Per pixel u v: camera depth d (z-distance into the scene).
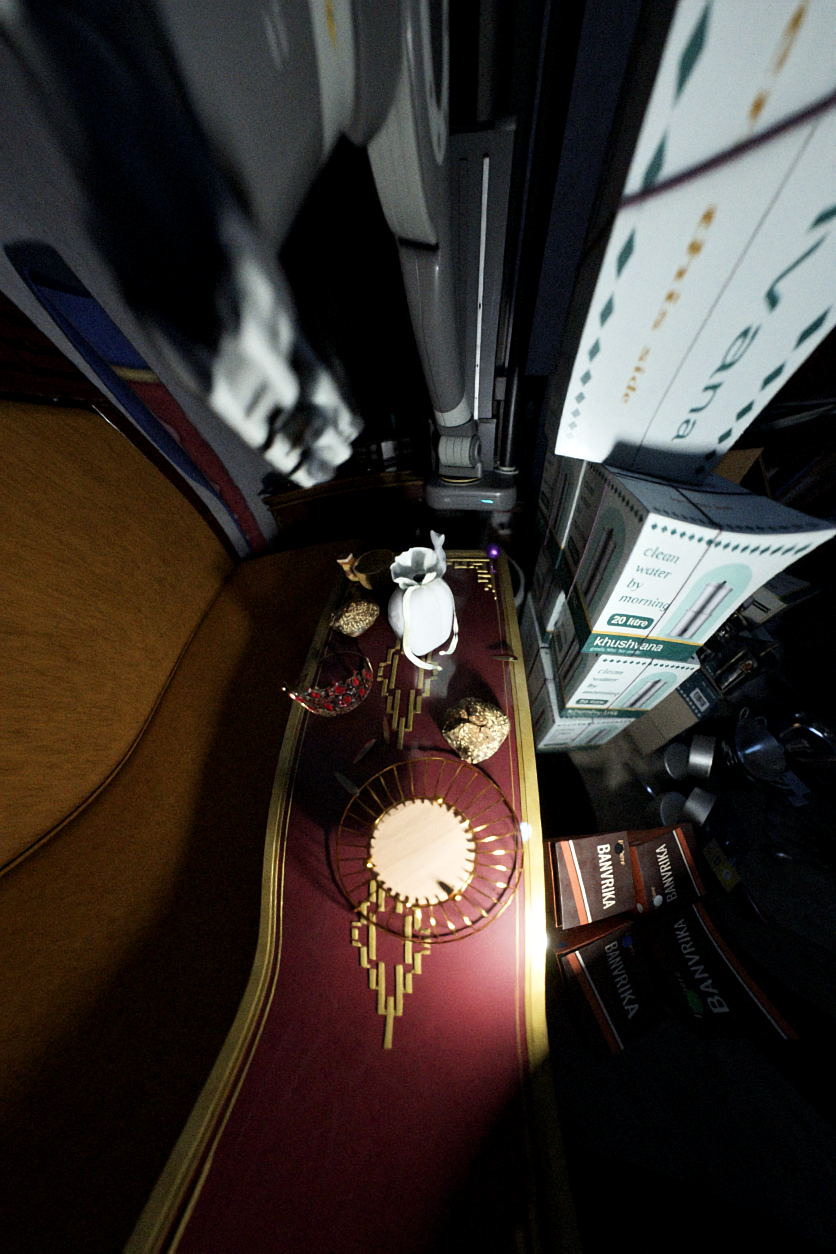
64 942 0.439
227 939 0.428
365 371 0.777
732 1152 0.573
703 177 0.215
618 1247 0.482
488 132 0.404
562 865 0.509
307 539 1.354
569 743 1.000
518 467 1.430
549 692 0.863
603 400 0.284
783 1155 0.580
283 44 0.210
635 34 0.294
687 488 0.328
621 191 0.226
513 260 0.857
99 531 0.575
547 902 0.543
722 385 0.270
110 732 0.578
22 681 0.489
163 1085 0.360
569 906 0.470
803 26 0.198
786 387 1.058
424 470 1.050
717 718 1.146
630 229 0.223
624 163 0.236
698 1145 0.571
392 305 0.718
